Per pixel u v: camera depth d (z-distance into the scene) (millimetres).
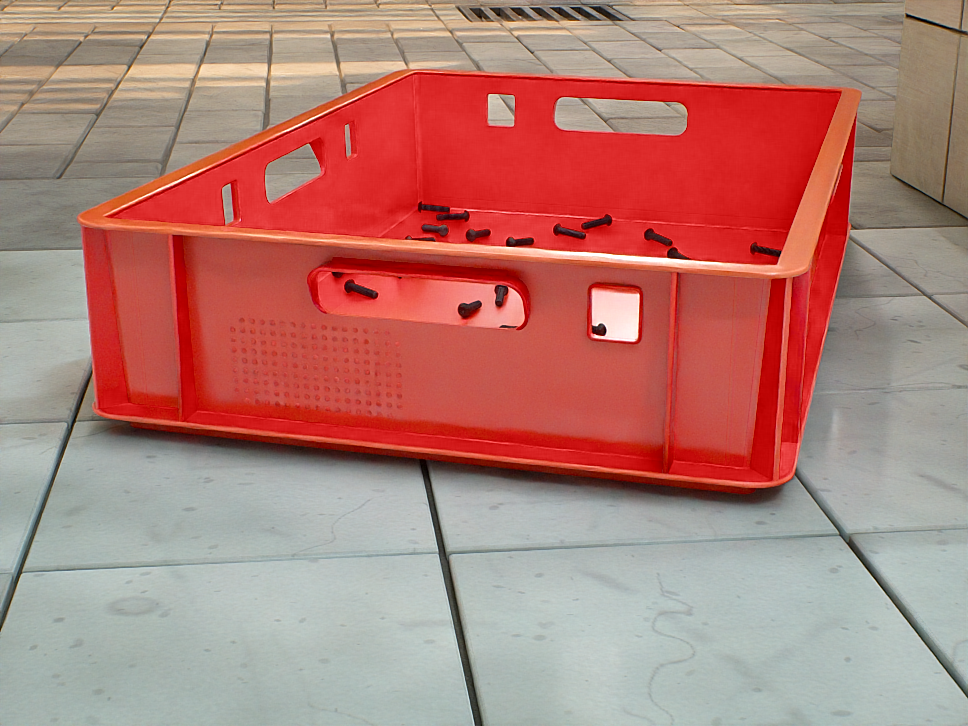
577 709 629
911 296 1180
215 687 644
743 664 663
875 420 934
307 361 870
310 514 804
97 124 1836
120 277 883
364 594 721
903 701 636
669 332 793
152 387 903
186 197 975
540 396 840
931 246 1317
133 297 885
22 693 639
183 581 733
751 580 737
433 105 1397
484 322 1100
